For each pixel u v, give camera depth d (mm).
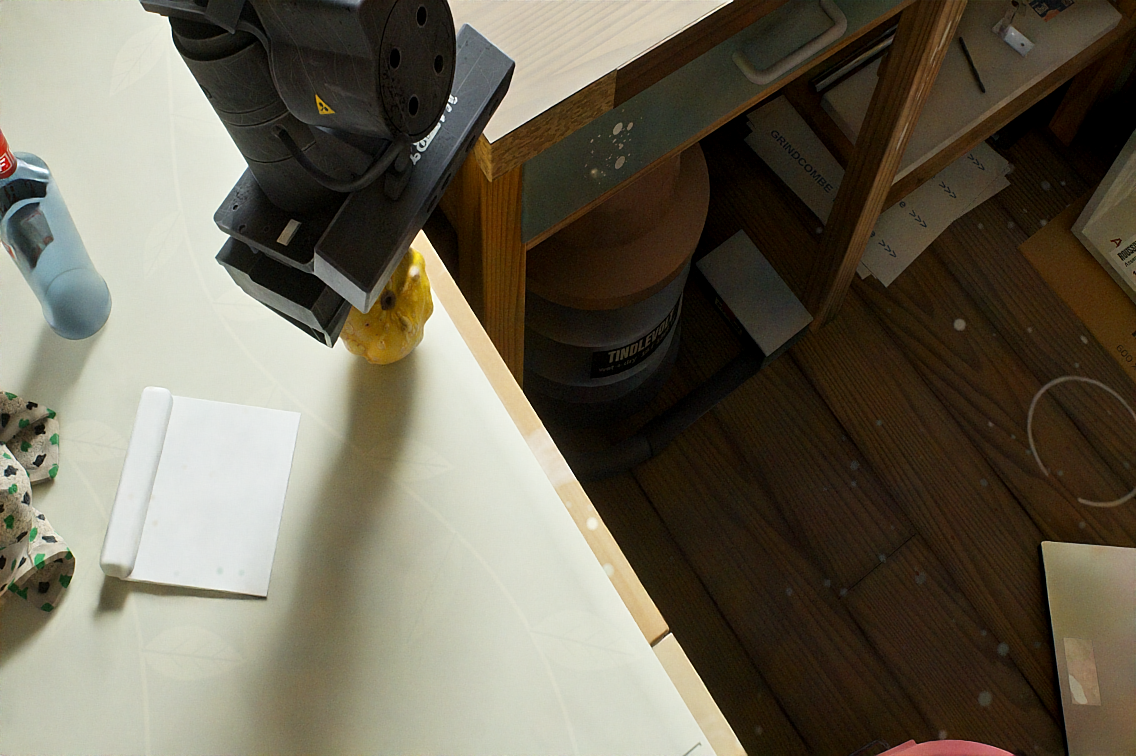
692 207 1384
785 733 1435
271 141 541
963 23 1597
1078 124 1805
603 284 1339
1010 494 1587
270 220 580
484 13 839
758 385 1639
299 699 627
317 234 566
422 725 624
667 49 846
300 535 666
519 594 658
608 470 1542
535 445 697
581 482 1564
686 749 626
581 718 630
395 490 681
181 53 514
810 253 1738
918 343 1681
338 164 565
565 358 1473
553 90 813
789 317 1642
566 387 1530
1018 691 1472
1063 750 1443
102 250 740
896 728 1444
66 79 796
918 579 1529
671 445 1593
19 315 717
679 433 1588
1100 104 1795
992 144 1843
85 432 686
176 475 673
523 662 641
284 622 644
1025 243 1760
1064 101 1810
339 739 619
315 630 643
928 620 1506
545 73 819
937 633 1499
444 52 504
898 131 1337
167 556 653
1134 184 1763
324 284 578
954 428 1625
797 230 1755
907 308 1706
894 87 1298
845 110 1522
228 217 589
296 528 668
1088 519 1577
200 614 644
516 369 1132
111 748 611
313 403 702
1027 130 1825
